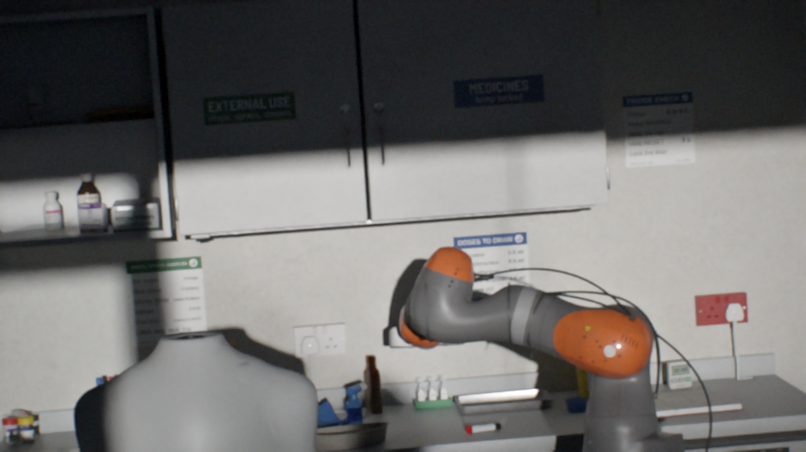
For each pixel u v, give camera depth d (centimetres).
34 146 540.4
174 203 546.7
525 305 449.2
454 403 551.6
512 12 517.5
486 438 502.0
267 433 352.5
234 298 550.5
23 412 539.6
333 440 497.6
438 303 451.9
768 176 560.0
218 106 513.3
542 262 556.8
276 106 514.5
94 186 534.6
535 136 520.9
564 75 520.1
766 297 563.1
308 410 356.2
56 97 539.7
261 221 517.0
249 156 515.2
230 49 512.3
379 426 508.8
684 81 555.5
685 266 560.4
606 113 554.5
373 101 516.6
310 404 356.4
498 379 556.8
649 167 556.9
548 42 519.0
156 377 351.3
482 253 554.9
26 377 547.7
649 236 558.7
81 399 355.1
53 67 538.9
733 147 558.4
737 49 556.0
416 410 545.1
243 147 514.8
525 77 519.3
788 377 565.8
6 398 547.7
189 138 513.4
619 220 557.6
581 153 522.4
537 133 520.9
